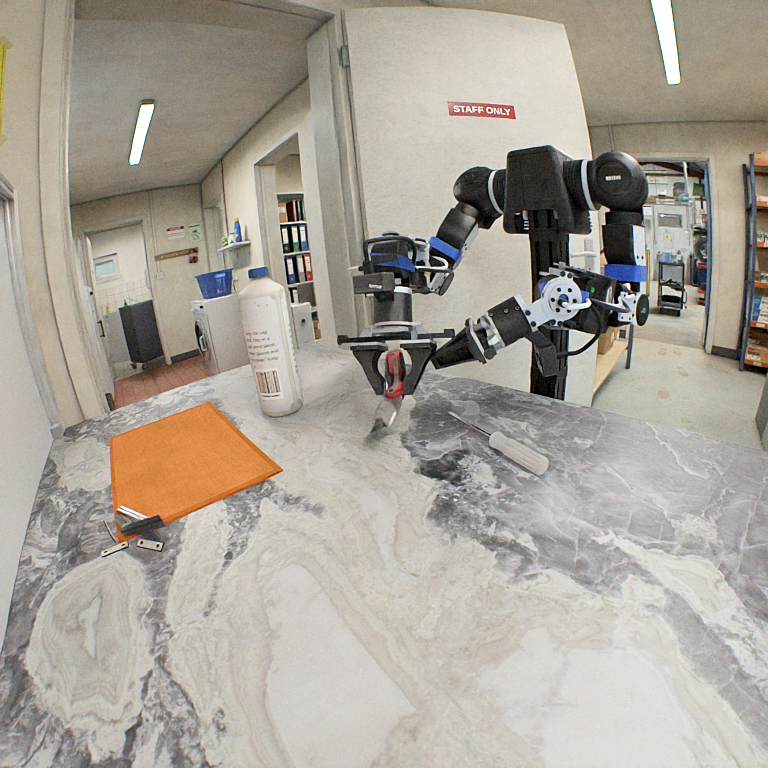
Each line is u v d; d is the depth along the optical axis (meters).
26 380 0.477
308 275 4.045
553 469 0.384
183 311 4.420
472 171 0.651
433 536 0.316
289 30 0.929
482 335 0.437
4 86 0.339
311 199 2.153
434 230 1.156
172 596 0.243
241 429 0.574
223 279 3.528
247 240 3.333
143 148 2.358
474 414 0.548
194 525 0.343
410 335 0.491
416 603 0.243
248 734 0.132
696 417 1.695
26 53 0.341
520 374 1.343
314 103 1.125
